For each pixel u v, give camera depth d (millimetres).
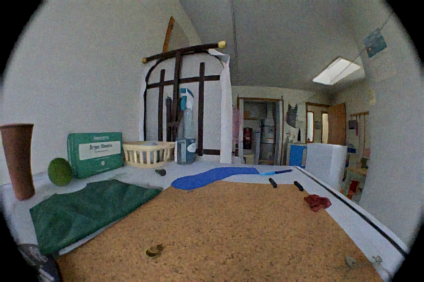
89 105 381
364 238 59
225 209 178
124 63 524
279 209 169
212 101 561
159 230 121
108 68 436
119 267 58
